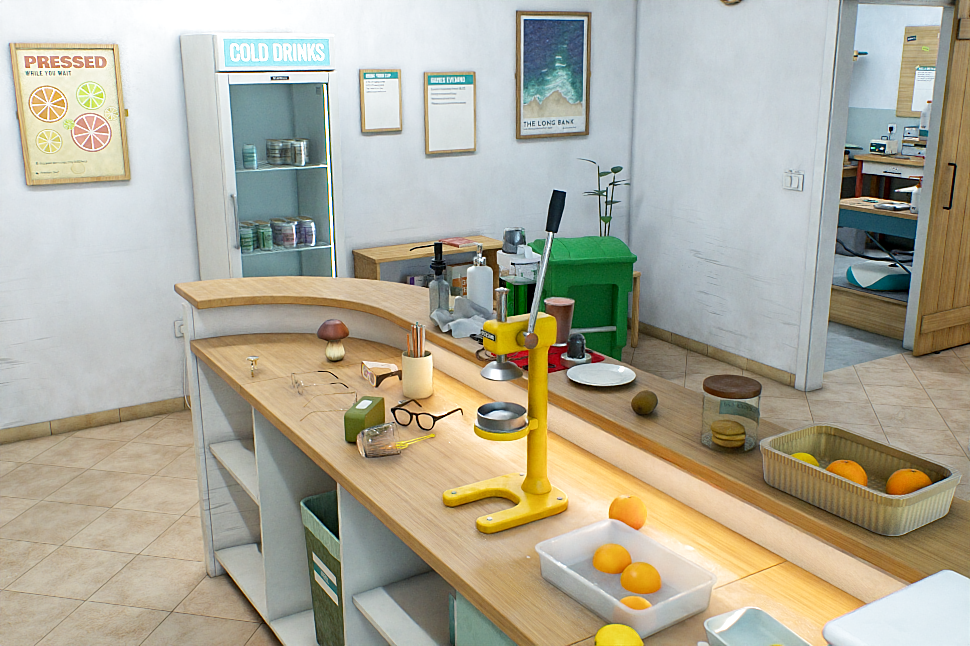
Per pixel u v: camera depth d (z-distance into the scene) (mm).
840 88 4993
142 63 4663
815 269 5234
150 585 3461
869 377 5653
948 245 5913
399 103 5401
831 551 1747
